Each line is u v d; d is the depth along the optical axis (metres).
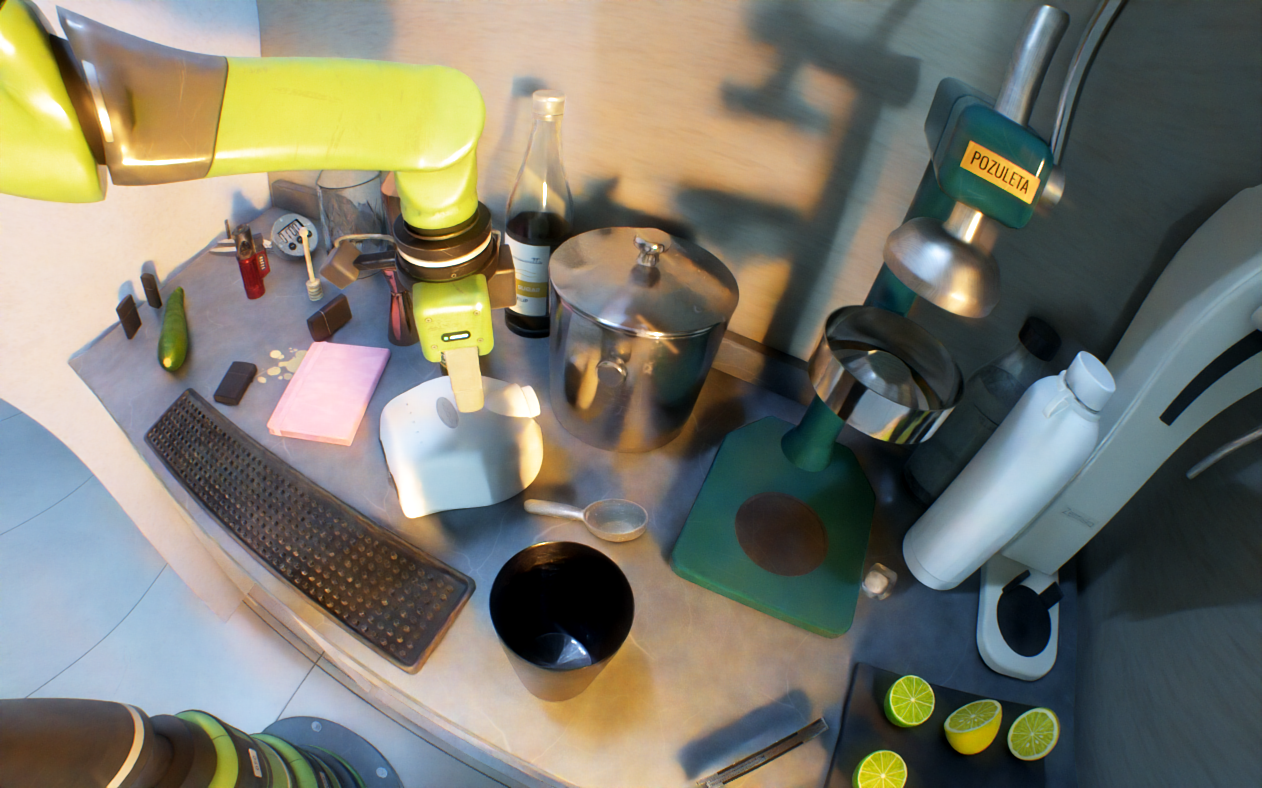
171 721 0.429
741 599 0.462
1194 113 0.295
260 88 0.179
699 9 0.440
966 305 0.269
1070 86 0.221
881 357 0.360
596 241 0.521
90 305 0.540
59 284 0.493
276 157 0.204
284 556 0.425
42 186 0.134
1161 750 0.333
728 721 0.400
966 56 0.362
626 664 0.424
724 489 0.534
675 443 0.597
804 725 0.402
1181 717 0.331
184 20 0.500
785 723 0.402
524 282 0.618
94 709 0.326
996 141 0.216
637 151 0.569
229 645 1.053
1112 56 0.296
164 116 0.149
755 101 0.484
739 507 0.521
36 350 0.494
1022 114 0.208
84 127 0.133
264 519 0.445
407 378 0.602
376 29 0.562
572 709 0.391
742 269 0.613
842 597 0.467
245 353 0.587
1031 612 0.474
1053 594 0.466
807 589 0.469
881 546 0.540
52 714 0.297
